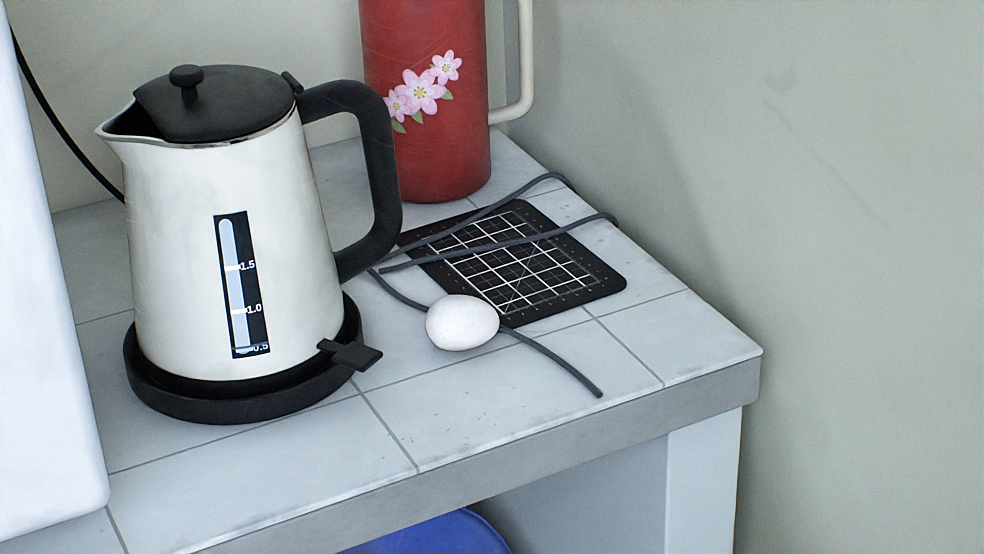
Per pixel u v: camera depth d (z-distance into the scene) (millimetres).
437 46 1259
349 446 1048
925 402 1036
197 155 990
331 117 1446
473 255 1258
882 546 1132
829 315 1112
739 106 1145
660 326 1162
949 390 1009
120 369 1139
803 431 1189
